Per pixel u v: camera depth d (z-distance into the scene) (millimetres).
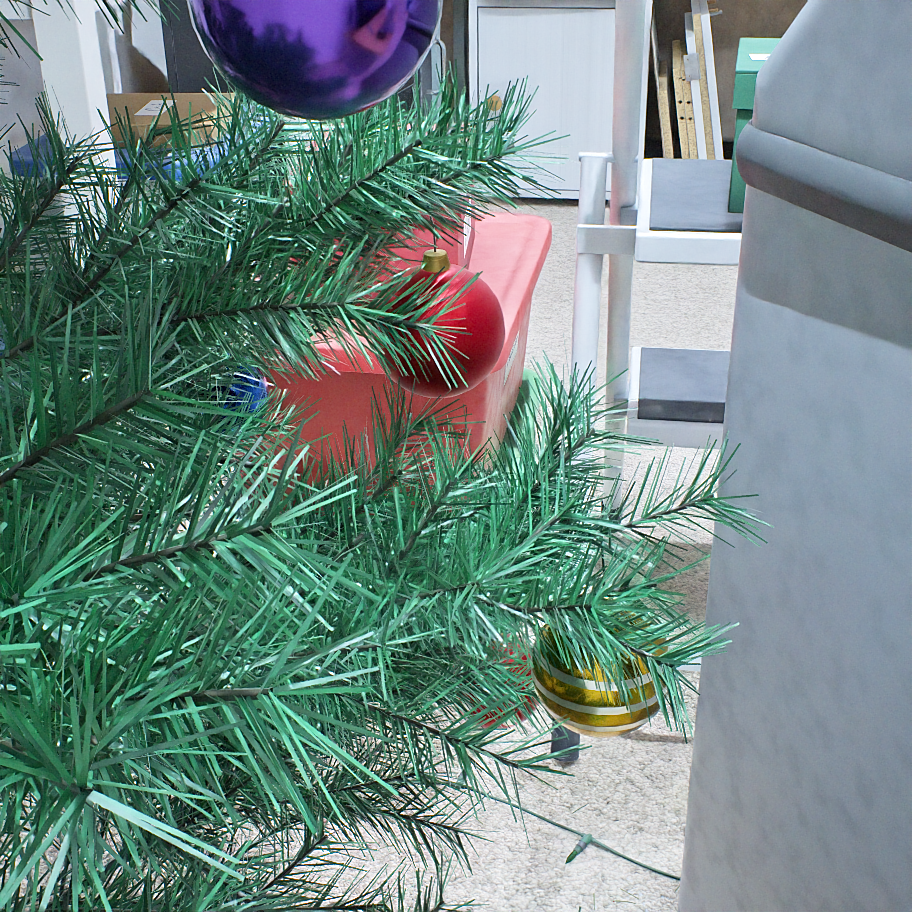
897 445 592
